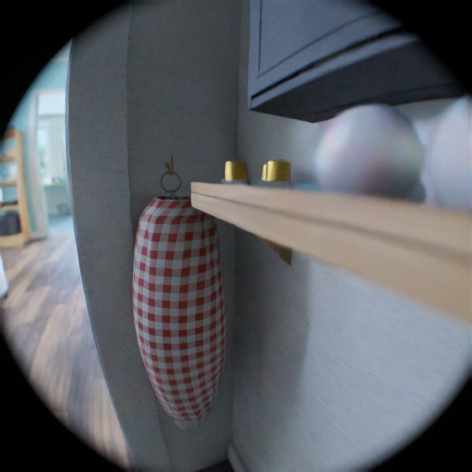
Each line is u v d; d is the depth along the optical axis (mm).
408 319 180
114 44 284
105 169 322
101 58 281
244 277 450
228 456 630
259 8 172
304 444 316
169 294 290
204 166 407
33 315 1266
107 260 351
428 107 150
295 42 144
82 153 302
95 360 998
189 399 339
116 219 344
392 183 101
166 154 373
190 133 383
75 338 1128
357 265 82
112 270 357
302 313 304
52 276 1834
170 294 290
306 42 134
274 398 387
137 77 324
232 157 428
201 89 373
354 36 105
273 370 382
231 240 467
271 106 200
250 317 442
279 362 363
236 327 508
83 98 285
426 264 61
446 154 69
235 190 167
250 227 151
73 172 302
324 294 266
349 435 238
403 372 184
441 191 76
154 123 353
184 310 296
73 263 2155
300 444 325
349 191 111
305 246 106
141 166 359
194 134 386
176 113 364
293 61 148
